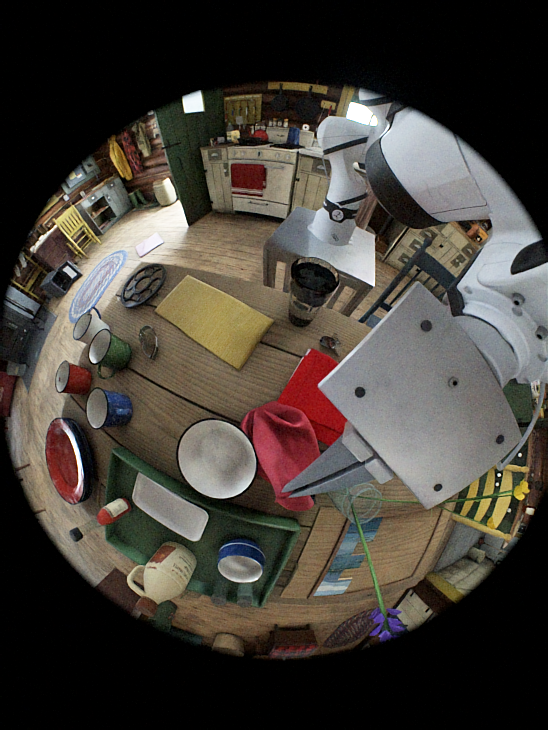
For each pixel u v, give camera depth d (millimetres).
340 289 911
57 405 746
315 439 306
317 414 320
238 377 334
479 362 50
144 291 347
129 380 299
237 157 822
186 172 867
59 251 765
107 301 1097
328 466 110
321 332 382
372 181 74
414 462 71
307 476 121
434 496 64
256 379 337
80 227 886
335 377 88
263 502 274
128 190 1334
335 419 321
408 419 72
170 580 116
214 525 240
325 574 217
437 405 64
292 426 288
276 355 355
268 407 314
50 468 141
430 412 66
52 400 738
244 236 1454
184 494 227
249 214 1571
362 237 513
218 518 247
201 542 222
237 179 1028
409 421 72
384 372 76
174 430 290
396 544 251
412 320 66
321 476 115
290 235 455
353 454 97
